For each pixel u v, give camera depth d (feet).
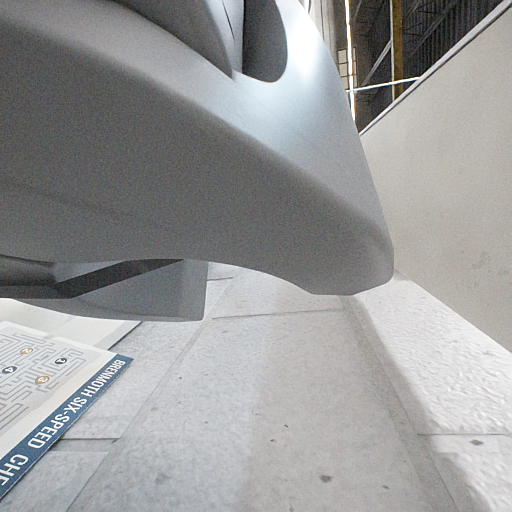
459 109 0.681
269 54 0.200
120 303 0.276
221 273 2.101
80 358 0.935
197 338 1.137
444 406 0.631
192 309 0.382
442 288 0.857
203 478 0.539
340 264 0.197
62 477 0.583
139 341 1.160
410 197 1.021
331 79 0.231
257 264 0.181
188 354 1.004
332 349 0.913
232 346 1.017
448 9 14.525
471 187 0.667
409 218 1.050
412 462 0.525
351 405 0.670
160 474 0.559
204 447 0.608
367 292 1.356
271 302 1.391
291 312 1.259
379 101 26.499
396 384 0.720
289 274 0.202
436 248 0.868
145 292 0.307
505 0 0.505
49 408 0.739
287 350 0.943
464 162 0.684
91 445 0.667
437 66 0.746
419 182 0.936
